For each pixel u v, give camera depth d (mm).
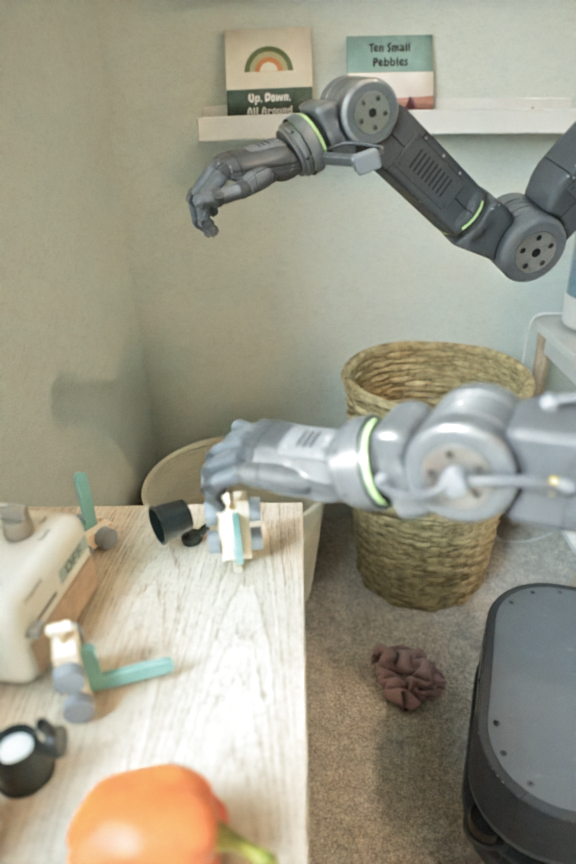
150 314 1435
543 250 759
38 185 890
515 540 1559
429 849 894
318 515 1263
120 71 1195
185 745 408
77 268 1051
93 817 296
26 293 849
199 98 1218
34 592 444
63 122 987
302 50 1153
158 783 315
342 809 959
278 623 507
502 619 989
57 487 945
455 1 1128
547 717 819
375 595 1403
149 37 1166
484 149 1255
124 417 1318
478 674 989
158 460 1619
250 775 387
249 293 1409
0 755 373
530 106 1203
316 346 1467
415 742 1062
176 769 325
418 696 1102
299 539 608
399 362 1412
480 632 1287
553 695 851
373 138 626
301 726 418
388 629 1308
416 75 1162
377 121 617
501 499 338
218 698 442
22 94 832
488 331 1443
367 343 1462
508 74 1187
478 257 1362
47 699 443
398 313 1426
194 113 1231
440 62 1180
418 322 1435
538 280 1383
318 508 1247
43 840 349
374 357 1372
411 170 667
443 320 1432
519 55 1170
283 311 1428
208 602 532
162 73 1196
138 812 293
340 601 1390
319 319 1436
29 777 371
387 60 1158
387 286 1396
